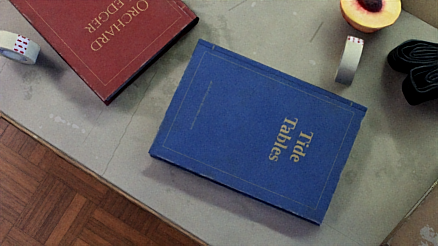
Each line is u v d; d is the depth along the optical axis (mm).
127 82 1011
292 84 1012
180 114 991
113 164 993
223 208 996
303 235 999
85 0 1003
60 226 1710
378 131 1034
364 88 1043
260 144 993
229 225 993
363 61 1050
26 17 991
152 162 998
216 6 1045
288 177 989
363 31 1026
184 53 1029
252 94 1004
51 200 1719
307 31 1050
